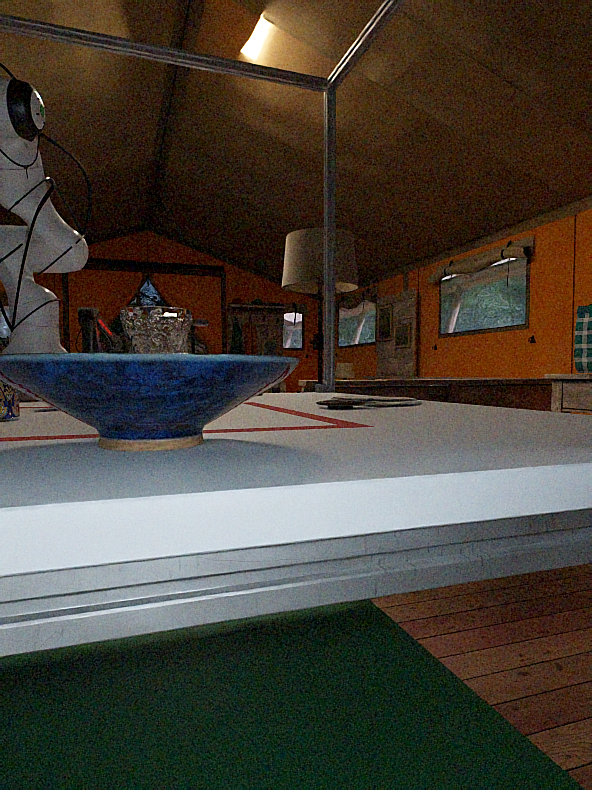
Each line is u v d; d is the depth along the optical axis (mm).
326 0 2524
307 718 959
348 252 2453
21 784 807
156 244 7072
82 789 797
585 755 1181
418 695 1027
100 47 1430
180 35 3075
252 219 5604
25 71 2894
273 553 307
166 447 436
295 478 320
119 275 6936
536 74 2548
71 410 406
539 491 358
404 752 873
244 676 1092
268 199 5005
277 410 888
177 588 300
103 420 411
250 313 7395
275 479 317
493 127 3026
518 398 3281
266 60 3062
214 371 368
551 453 417
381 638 1247
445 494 333
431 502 330
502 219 4001
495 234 4228
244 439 507
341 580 323
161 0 2727
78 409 399
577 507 371
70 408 401
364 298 6320
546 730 1270
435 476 331
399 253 5295
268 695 1028
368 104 3163
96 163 4513
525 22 2285
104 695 1029
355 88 3065
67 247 1252
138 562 282
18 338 1245
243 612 303
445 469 349
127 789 797
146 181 5350
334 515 308
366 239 5208
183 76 3484
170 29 2984
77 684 1065
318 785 804
